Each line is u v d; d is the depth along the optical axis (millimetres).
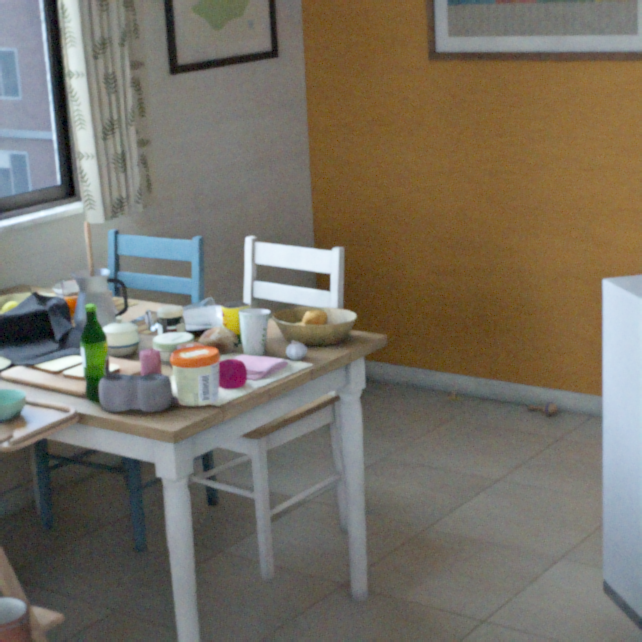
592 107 5010
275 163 5611
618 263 5096
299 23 5637
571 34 4981
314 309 3815
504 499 4564
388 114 5517
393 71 5456
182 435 3115
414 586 3987
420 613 3827
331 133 5697
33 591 4082
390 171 5575
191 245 4448
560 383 5355
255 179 5520
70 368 3526
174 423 3140
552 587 3937
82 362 3295
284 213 5696
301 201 5780
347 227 5763
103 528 4501
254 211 5537
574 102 5046
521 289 5356
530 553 4158
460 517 4442
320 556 4213
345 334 3683
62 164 4780
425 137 5443
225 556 4248
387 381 5817
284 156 5654
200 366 3202
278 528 4430
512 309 5400
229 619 3850
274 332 3829
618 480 3505
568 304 5254
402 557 4177
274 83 5550
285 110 5626
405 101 5457
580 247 5169
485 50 5194
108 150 4609
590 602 3838
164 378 3222
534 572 4034
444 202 5463
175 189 5148
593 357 5246
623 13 4851
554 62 5054
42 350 3704
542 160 5175
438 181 5457
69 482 4856
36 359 3603
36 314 3802
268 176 5584
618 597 3584
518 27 5094
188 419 3161
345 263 5813
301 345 3557
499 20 5132
